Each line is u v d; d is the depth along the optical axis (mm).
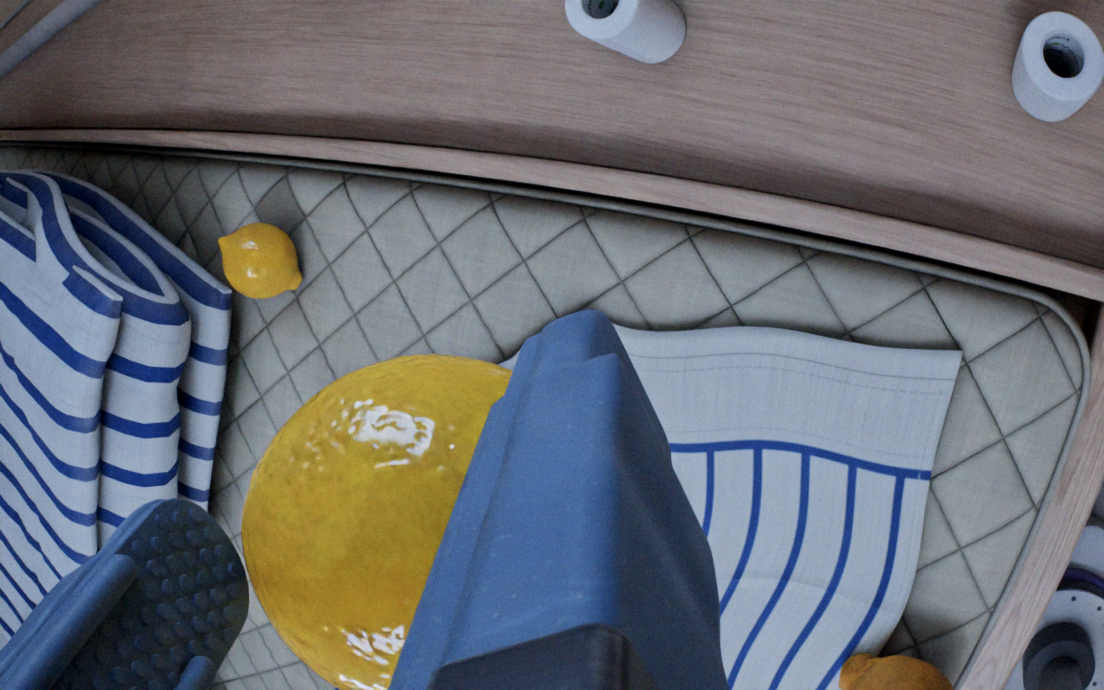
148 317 544
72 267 545
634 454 69
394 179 559
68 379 510
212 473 714
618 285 473
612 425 66
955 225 375
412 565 95
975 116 359
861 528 409
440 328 544
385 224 554
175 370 572
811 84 402
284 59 601
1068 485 398
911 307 388
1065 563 403
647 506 66
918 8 363
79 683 85
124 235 665
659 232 458
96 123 784
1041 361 353
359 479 100
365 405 109
